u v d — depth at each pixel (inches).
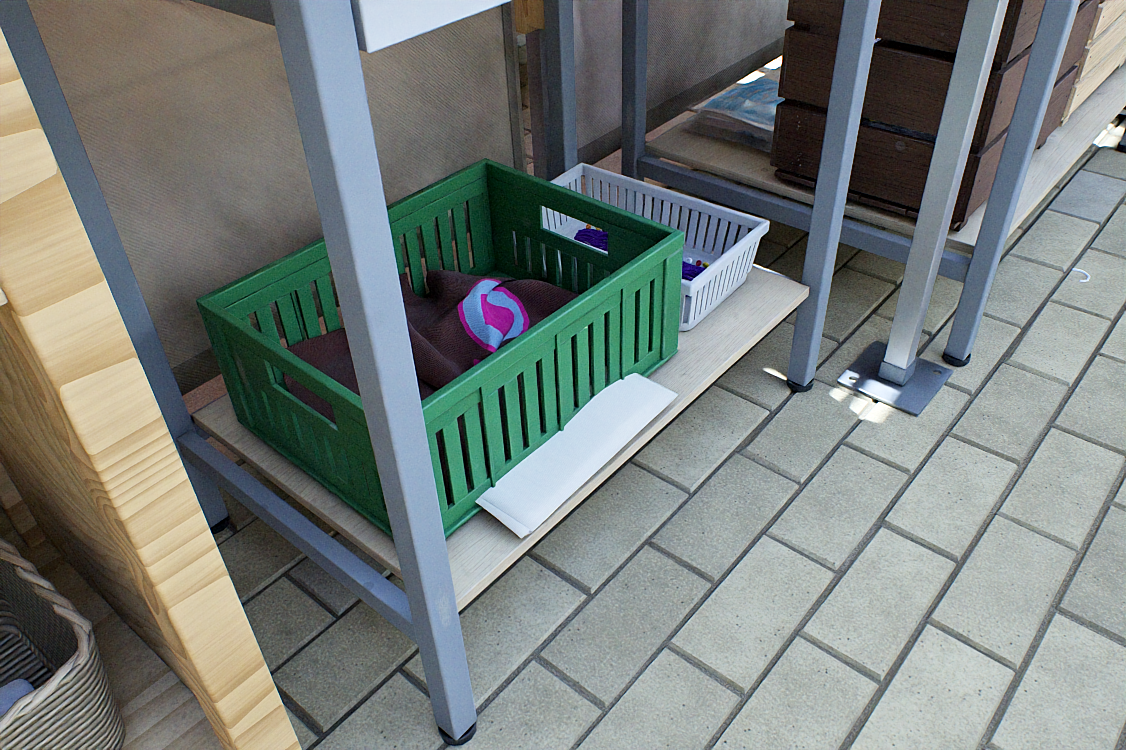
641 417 36.79
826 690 35.65
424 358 37.93
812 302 46.25
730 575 40.25
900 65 46.15
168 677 29.15
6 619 30.58
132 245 40.32
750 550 41.33
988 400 48.86
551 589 40.07
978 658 36.52
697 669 36.61
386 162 49.80
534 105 57.53
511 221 44.05
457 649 31.31
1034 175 54.25
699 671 36.54
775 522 42.65
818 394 49.75
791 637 37.85
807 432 47.38
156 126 39.05
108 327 16.55
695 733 34.45
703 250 48.89
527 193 42.20
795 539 41.79
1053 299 56.11
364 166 19.89
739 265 44.24
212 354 45.88
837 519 42.65
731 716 35.15
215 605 21.36
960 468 44.90
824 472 45.10
